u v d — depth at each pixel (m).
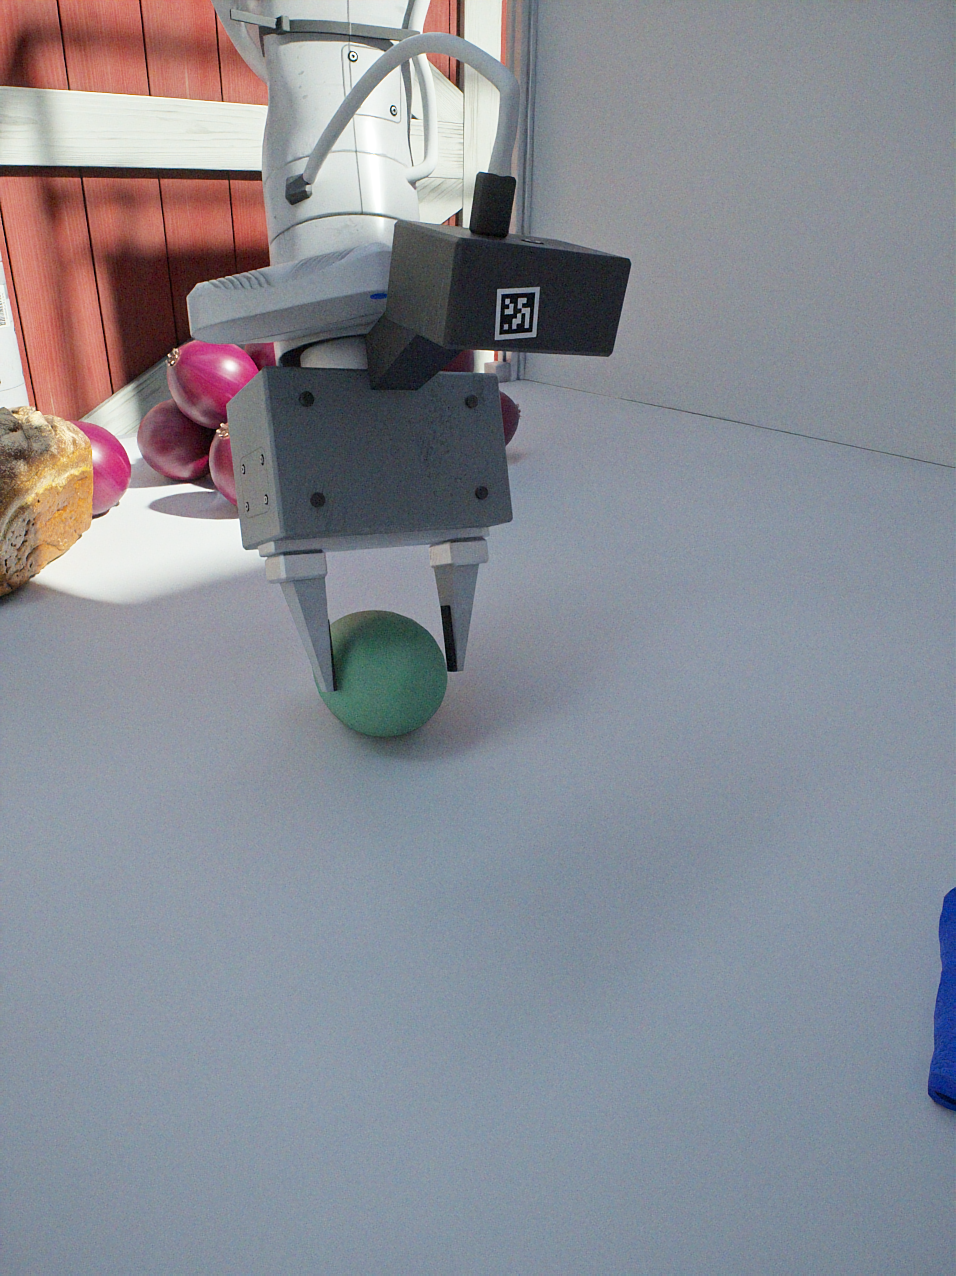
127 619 0.535
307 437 0.355
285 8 0.348
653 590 0.589
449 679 0.474
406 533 0.398
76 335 1.895
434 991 0.285
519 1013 0.278
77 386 1.933
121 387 2.003
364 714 0.392
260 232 2.114
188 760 0.401
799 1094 0.252
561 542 0.670
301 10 0.349
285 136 0.366
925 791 0.388
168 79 1.847
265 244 2.133
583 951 0.302
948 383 0.877
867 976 0.292
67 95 1.705
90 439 0.672
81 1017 0.272
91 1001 0.278
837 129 0.880
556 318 0.278
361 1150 0.235
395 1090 0.252
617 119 1.059
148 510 0.725
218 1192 0.224
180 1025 0.271
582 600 0.572
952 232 0.832
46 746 0.409
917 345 0.887
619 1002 0.282
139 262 1.937
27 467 0.551
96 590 0.574
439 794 0.382
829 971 0.294
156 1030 0.269
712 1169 0.232
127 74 1.788
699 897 0.326
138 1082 0.252
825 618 0.553
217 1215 0.218
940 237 0.841
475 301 0.262
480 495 0.393
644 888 0.331
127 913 0.314
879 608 0.569
